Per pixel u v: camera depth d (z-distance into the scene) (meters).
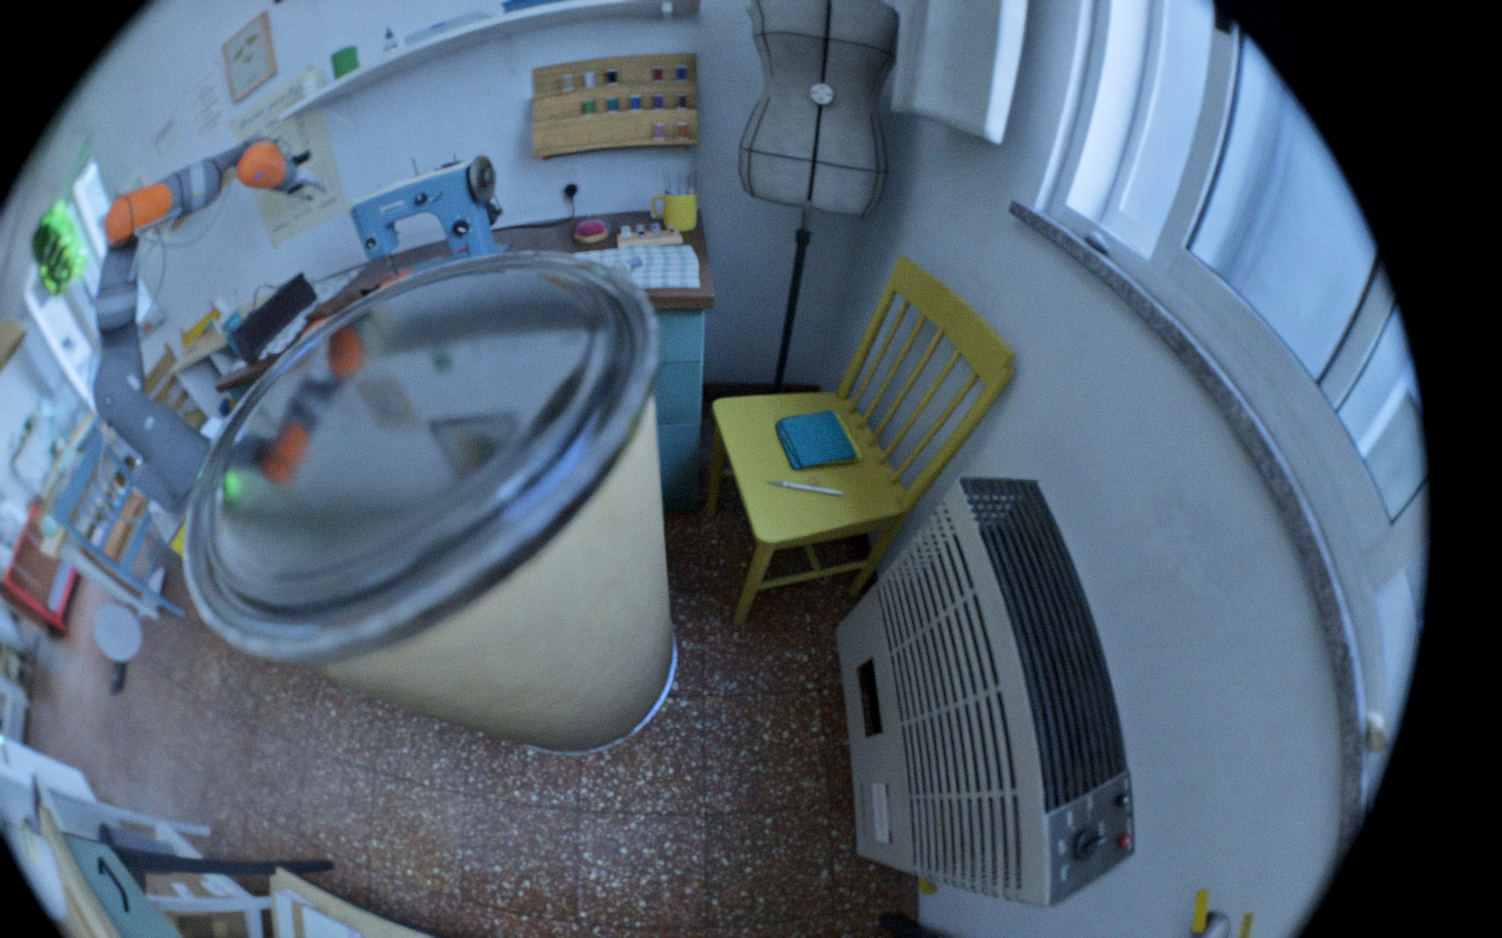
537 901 0.721
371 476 0.273
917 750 0.549
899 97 0.401
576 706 0.553
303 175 0.597
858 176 0.651
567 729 0.638
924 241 0.720
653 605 0.601
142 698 0.779
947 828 0.421
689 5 0.452
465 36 0.437
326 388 0.348
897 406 0.794
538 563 0.285
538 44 0.567
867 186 0.673
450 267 0.505
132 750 0.615
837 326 1.330
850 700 0.852
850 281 1.166
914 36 0.282
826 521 0.781
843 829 0.822
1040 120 0.283
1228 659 0.162
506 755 0.935
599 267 0.450
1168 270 0.214
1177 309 0.217
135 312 0.332
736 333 1.390
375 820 0.787
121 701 0.720
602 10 0.456
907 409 0.922
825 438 0.865
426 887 0.702
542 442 0.290
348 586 0.222
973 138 0.447
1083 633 0.369
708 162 0.896
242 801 0.706
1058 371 0.435
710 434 1.538
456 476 0.270
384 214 0.655
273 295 0.704
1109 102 0.167
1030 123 0.305
